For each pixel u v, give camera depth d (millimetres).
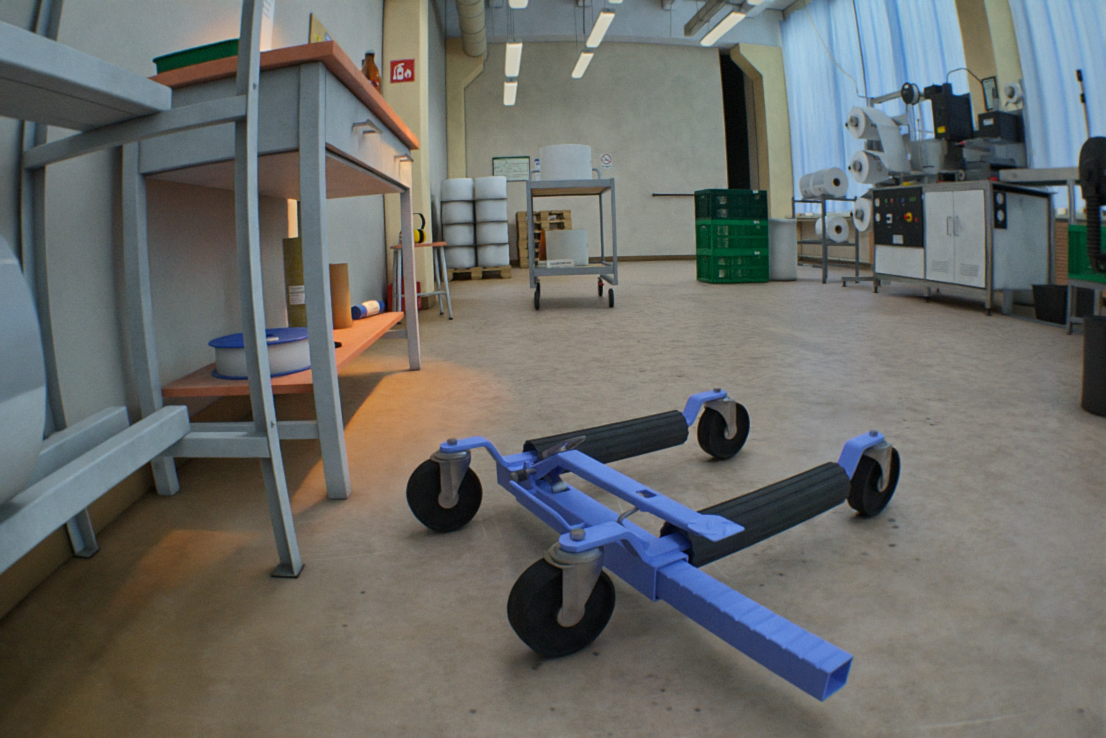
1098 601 549
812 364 2177
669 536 762
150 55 1111
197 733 489
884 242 4499
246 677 602
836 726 498
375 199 3992
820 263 9594
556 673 645
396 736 534
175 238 1336
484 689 618
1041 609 585
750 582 809
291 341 1237
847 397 1713
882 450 917
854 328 2958
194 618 708
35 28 673
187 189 1389
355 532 1012
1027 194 3463
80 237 925
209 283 1544
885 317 3321
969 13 4578
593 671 646
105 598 713
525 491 892
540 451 1068
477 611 780
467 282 7029
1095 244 1798
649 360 2373
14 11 600
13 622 586
